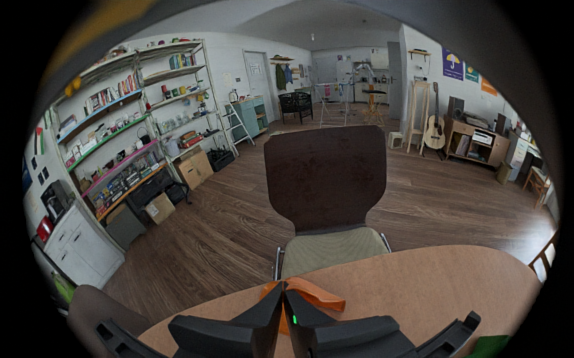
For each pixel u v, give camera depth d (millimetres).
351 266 217
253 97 2818
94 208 756
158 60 1294
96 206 763
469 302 77
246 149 2763
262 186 1718
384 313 138
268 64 3484
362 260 221
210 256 1016
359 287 184
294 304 63
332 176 538
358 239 539
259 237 1147
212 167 2161
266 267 926
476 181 1079
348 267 216
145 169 1256
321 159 513
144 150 1544
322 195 572
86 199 630
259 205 1462
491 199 786
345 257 488
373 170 509
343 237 565
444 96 1402
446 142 1479
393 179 1467
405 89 1863
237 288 799
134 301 535
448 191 1124
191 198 1711
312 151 502
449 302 101
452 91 1275
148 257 958
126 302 487
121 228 949
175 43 1082
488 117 1013
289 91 4640
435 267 163
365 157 495
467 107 1227
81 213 449
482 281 86
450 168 1407
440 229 844
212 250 1065
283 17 1967
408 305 133
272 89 3895
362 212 590
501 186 815
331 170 529
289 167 519
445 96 1392
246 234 1184
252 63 3123
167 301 642
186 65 1420
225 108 2730
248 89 3146
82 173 606
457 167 1387
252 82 3323
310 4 1504
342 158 508
